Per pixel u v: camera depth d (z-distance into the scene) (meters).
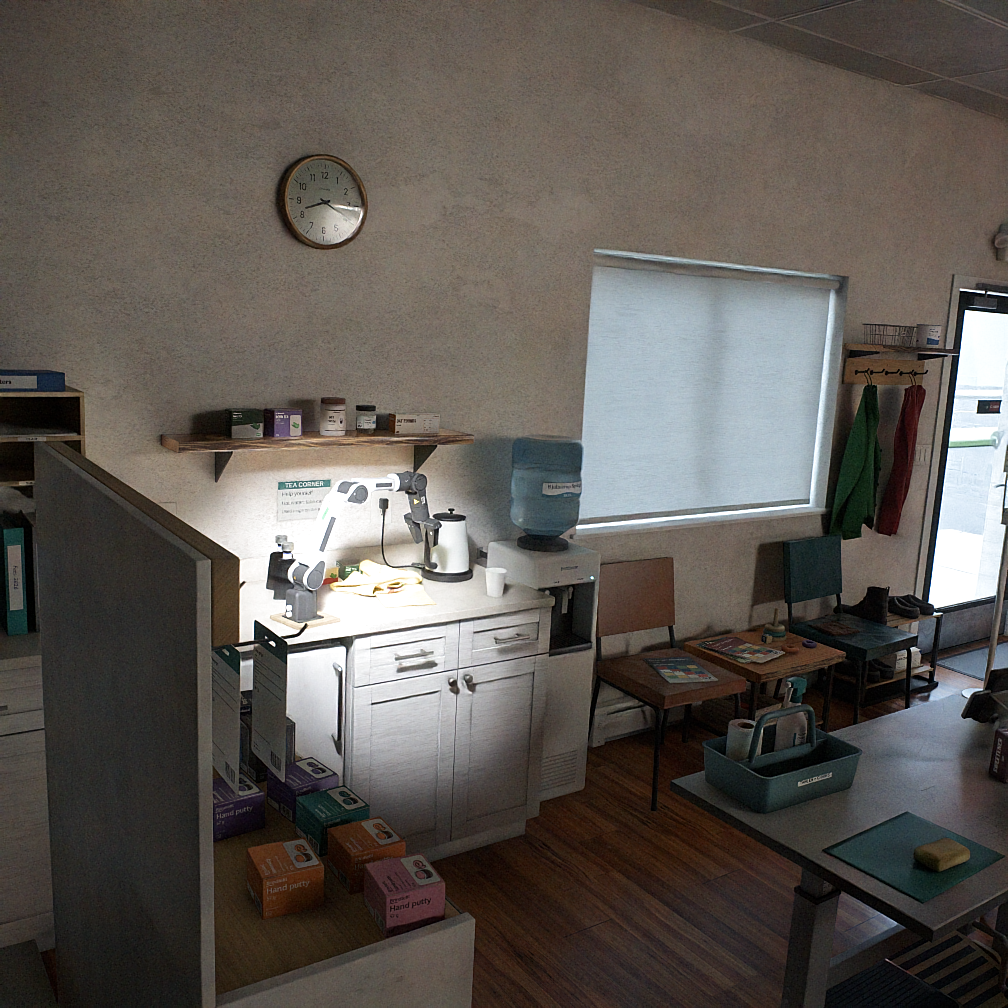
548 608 3.320
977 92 4.788
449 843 3.347
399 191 3.383
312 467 3.380
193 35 2.918
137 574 1.017
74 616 1.315
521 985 2.712
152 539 0.959
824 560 4.805
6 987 1.514
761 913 3.107
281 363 3.253
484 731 3.266
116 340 2.949
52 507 1.404
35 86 2.708
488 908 3.067
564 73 3.673
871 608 4.919
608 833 3.565
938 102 4.954
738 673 4.061
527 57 3.572
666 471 4.438
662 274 4.225
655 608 4.170
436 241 3.496
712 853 3.459
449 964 1.086
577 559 3.630
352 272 3.338
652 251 4.061
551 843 3.476
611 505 4.288
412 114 3.359
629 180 3.931
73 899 1.475
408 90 3.336
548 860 3.364
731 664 4.091
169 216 2.972
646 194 3.992
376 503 3.537
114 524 1.089
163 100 2.904
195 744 0.880
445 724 3.163
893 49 4.148
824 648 4.329
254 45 3.023
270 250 3.166
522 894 3.153
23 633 2.665
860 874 1.978
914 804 2.292
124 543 1.055
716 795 2.295
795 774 2.226
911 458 5.158
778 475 4.873
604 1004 2.650
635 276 4.143
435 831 3.215
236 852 1.243
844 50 4.232
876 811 2.250
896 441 5.089
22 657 2.495
